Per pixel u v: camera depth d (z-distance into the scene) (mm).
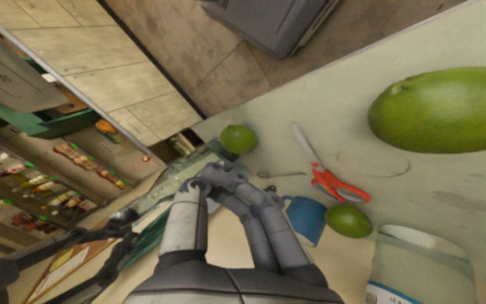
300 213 296
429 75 80
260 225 107
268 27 602
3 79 243
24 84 265
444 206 163
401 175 165
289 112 188
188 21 1057
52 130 1243
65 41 1177
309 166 245
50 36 1132
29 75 261
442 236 195
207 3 667
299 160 248
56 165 1476
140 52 1485
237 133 226
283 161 277
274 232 88
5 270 82
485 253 177
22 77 257
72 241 158
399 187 178
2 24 1006
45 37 1116
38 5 1109
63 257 864
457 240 186
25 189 1354
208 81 1405
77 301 118
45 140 1448
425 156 138
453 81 71
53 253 144
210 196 121
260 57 953
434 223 187
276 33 600
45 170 1303
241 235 469
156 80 1550
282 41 620
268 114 212
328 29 679
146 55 1576
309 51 781
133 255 576
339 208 247
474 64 88
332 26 665
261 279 56
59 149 1340
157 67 1631
